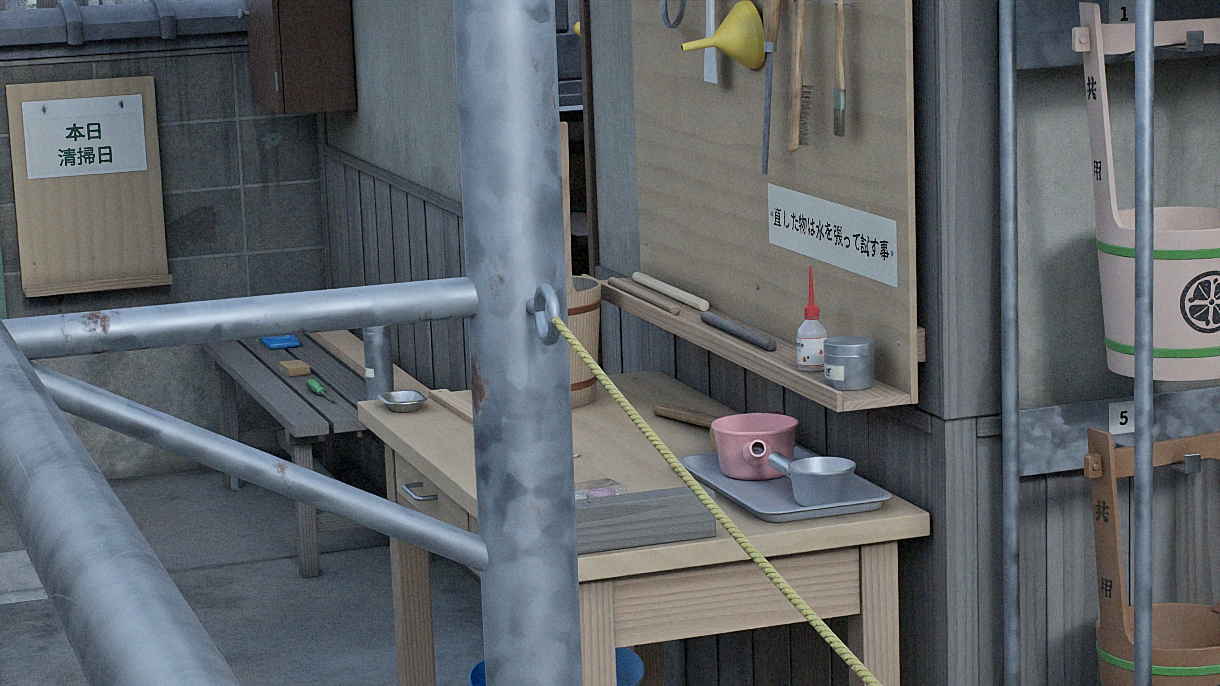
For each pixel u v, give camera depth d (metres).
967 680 3.928
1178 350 3.620
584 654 3.803
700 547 3.801
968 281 3.809
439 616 6.220
